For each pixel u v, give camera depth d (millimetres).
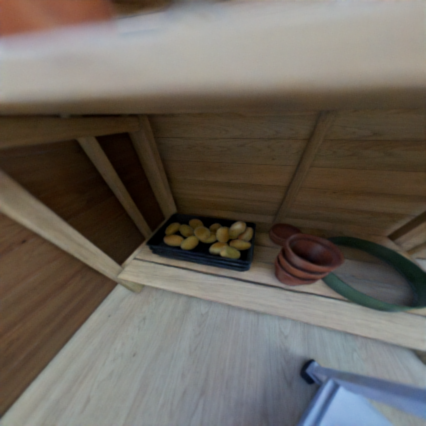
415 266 486
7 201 261
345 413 301
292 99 93
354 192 632
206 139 602
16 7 96
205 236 519
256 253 615
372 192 615
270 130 530
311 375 421
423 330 390
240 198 795
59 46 58
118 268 538
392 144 484
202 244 578
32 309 431
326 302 451
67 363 501
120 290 709
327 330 567
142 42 53
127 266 570
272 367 486
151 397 438
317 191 666
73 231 372
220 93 62
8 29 103
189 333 565
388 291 466
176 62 54
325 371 383
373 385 259
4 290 371
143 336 560
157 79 59
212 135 586
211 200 853
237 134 563
